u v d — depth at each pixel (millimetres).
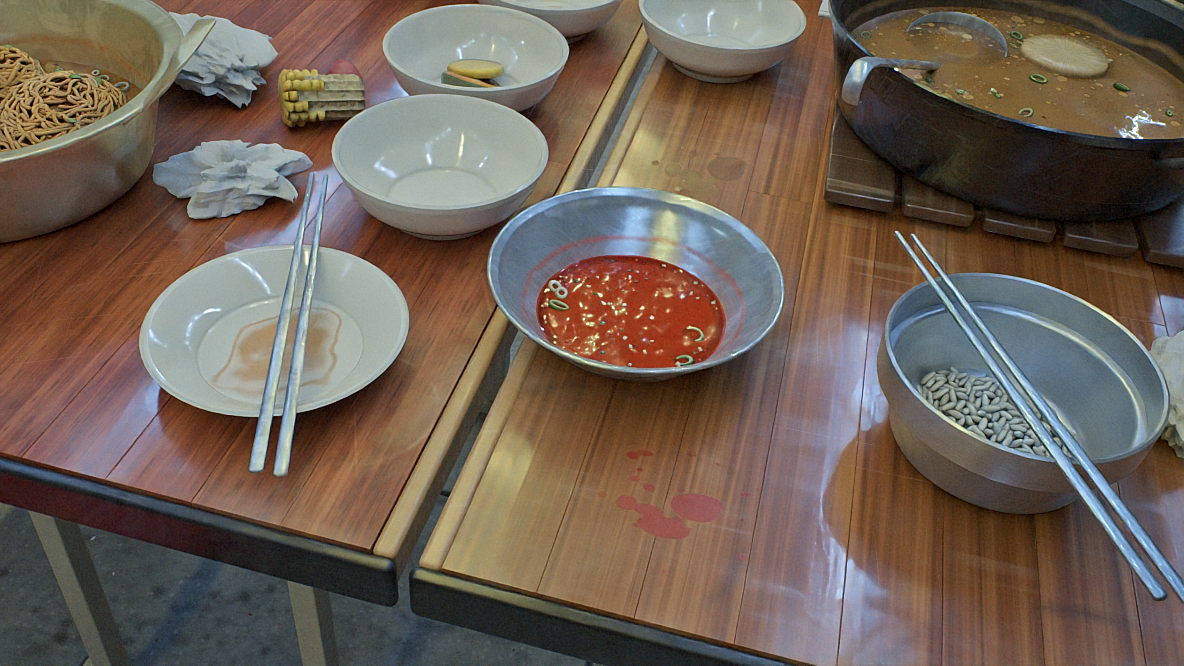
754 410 543
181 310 543
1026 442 522
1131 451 454
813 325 596
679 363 551
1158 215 678
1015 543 491
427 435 513
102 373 528
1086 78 749
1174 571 406
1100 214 649
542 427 523
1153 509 512
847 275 633
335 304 570
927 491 510
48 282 575
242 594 1296
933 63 729
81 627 1080
